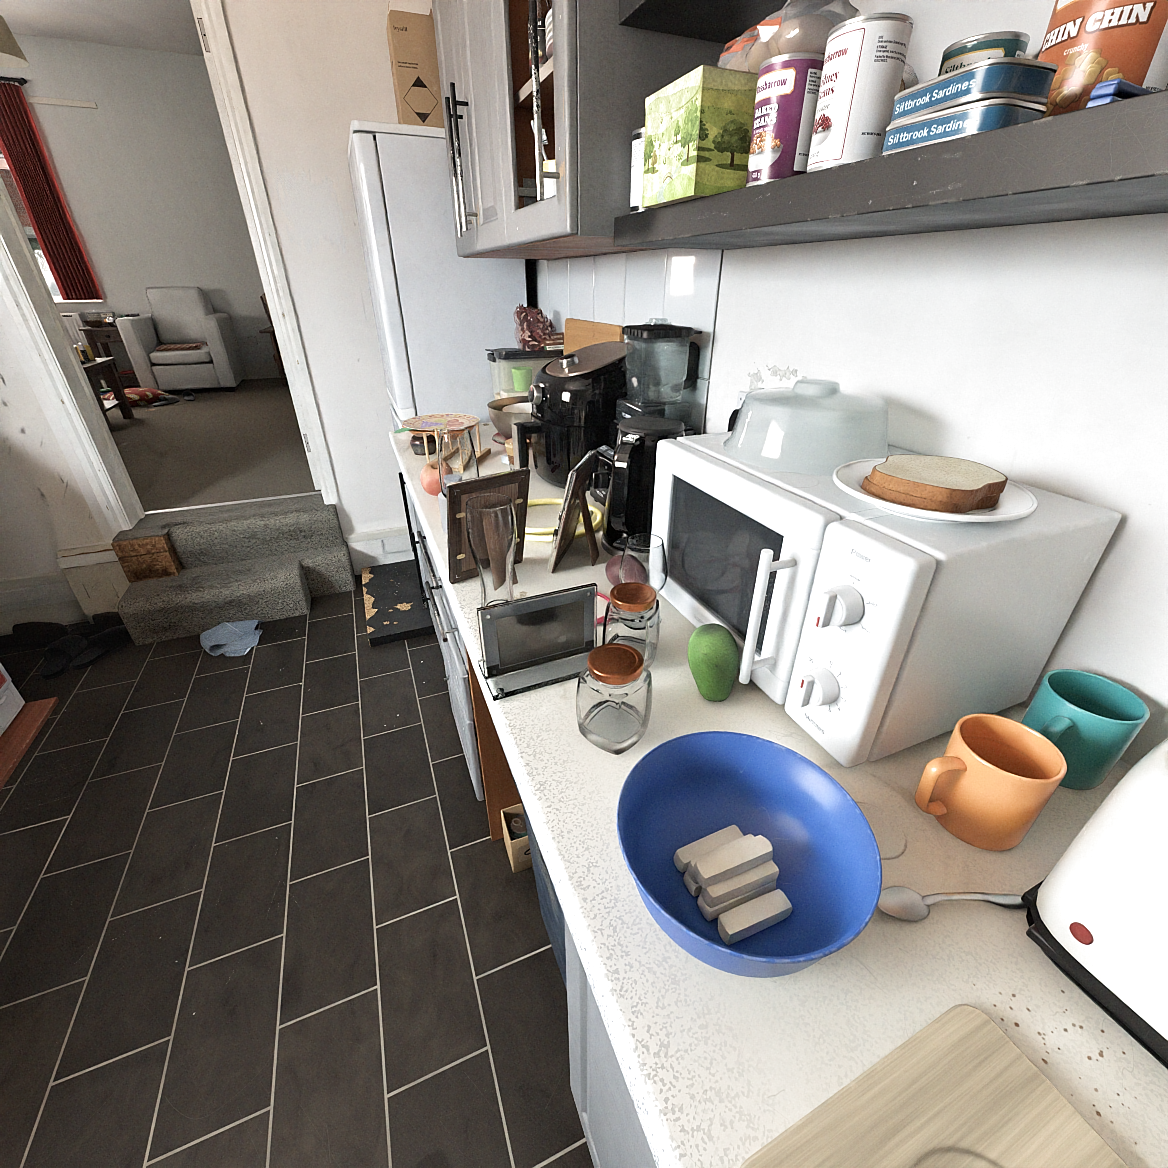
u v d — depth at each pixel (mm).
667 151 708
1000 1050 362
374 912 1337
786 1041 372
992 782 465
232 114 1938
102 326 5323
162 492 2811
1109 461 550
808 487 601
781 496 580
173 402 4883
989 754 533
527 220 1066
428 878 1413
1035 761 500
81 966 1230
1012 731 512
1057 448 589
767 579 559
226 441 3716
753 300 976
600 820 525
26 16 4180
